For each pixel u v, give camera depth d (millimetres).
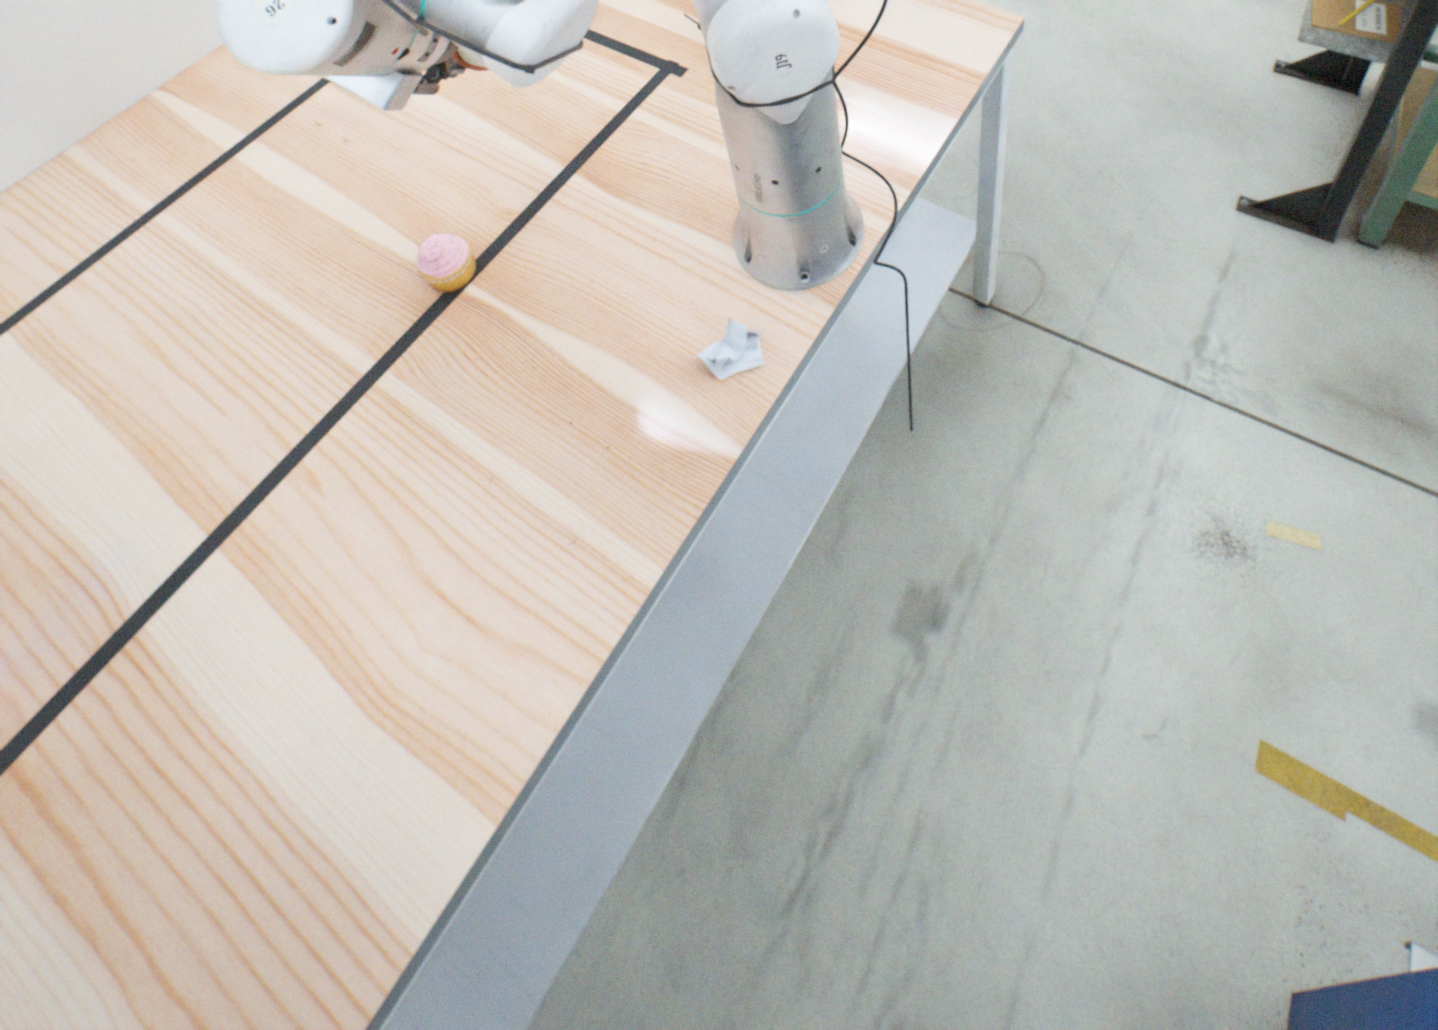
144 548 914
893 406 1749
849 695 1420
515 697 800
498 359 1037
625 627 833
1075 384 1755
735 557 1366
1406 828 1264
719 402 982
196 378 1046
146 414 1019
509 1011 1038
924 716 1394
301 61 670
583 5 712
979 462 1662
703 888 1271
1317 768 1318
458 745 778
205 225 1208
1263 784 1309
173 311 1114
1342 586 1480
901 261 1718
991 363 1798
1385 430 1653
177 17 1406
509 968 1064
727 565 1359
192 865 733
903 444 1695
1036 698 1401
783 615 1506
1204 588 1492
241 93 1390
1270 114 2207
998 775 1337
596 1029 1180
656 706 1238
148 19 1371
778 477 1447
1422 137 1698
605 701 1247
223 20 671
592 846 1138
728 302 1069
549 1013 1193
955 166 2159
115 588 888
